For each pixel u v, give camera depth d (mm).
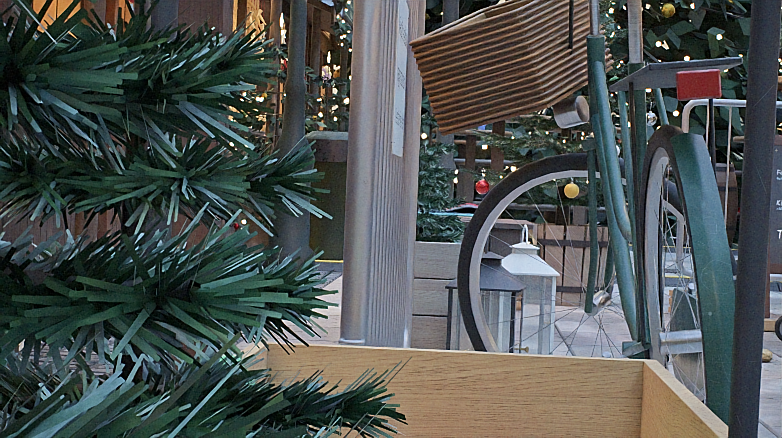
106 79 417
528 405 2148
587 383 2144
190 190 677
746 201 1268
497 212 3832
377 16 2360
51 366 814
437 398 2153
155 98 474
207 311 423
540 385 2147
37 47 421
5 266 452
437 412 2153
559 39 3600
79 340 431
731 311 2359
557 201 8765
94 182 691
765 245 1269
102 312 428
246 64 715
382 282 3081
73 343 429
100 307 436
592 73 3590
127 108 475
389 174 3082
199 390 637
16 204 721
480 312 3938
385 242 3081
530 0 3826
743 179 1271
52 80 432
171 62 466
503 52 3516
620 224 3321
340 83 15493
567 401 2145
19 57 416
